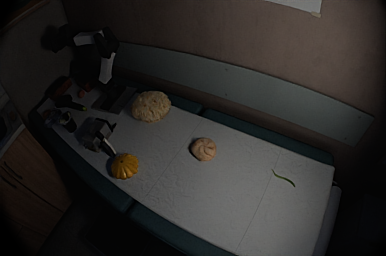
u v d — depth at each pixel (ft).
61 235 3.760
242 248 1.879
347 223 2.657
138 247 3.172
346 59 1.733
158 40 3.038
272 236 1.931
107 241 3.209
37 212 3.084
